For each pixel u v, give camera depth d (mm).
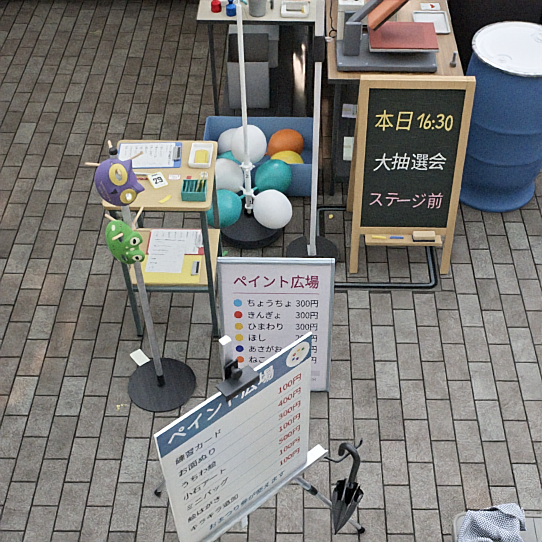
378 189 3333
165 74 4633
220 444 1723
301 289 2854
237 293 2865
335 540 2734
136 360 3237
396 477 2899
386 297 3488
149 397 3111
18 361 3229
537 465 2943
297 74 4428
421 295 3499
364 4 3493
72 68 4662
